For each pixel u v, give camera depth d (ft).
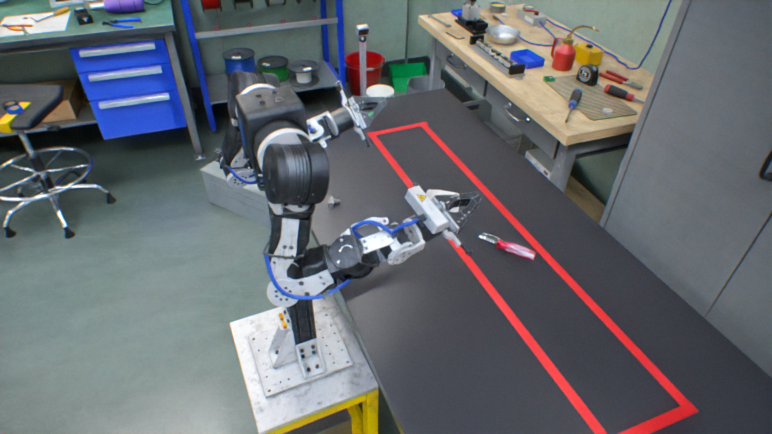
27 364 6.259
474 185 5.279
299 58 11.828
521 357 3.652
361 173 5.429
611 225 5.582
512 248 4.433
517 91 5.992
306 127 3.046
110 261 7.657
